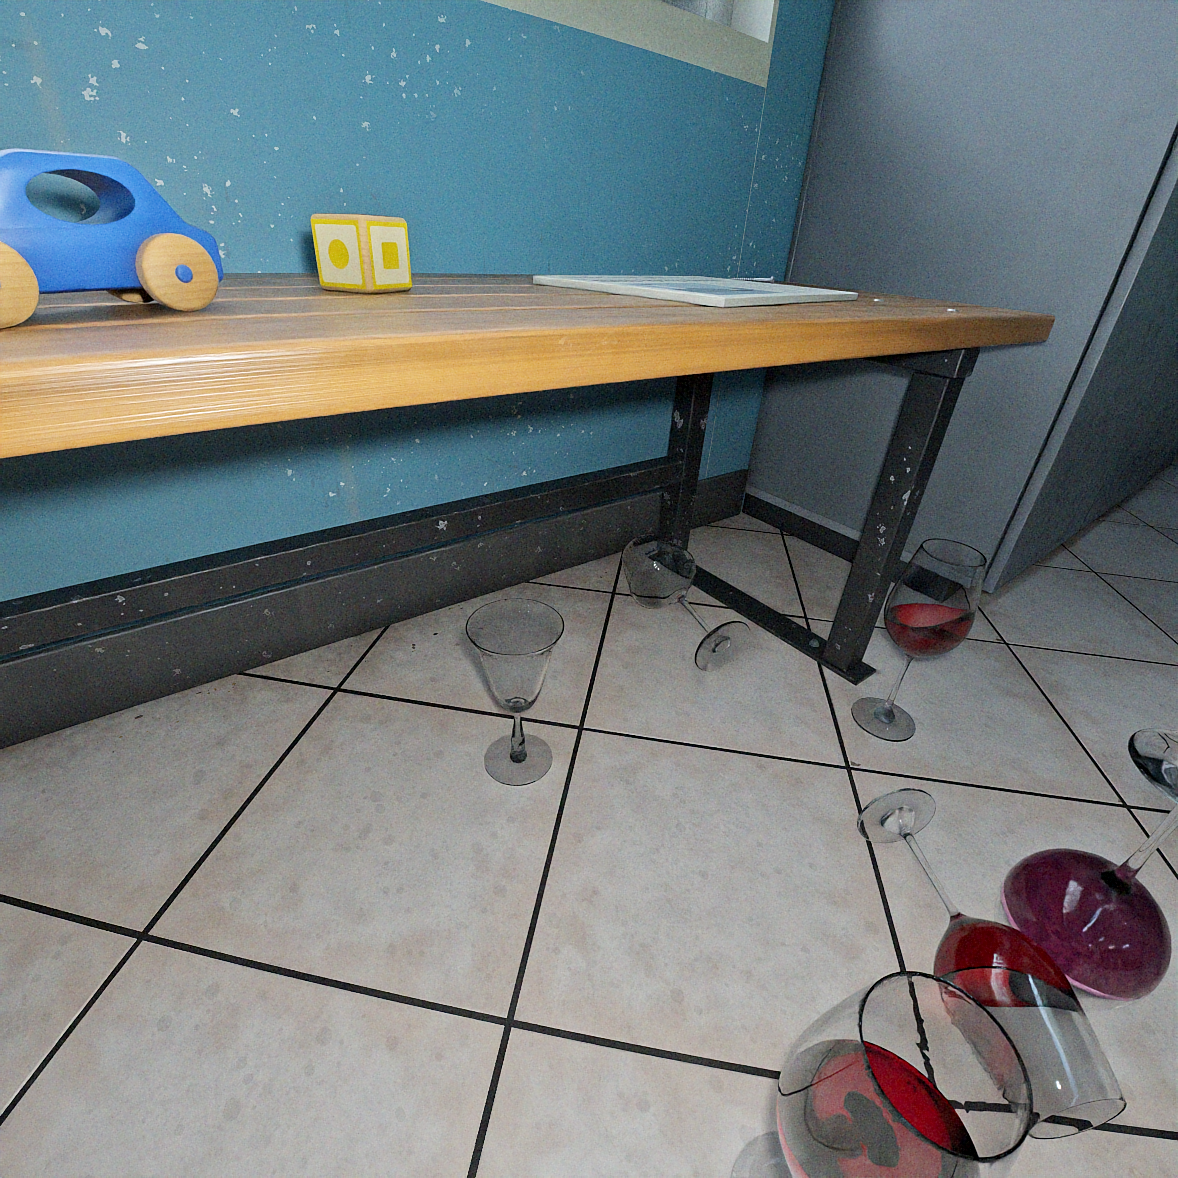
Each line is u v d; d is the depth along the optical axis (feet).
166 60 1.471
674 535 3.180
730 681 2.468
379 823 1.785
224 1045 1.260
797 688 2.451
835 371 3.182
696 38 2.331
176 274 0.833
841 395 3.194
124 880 1.569
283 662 2.414
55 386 0.569
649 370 1.040
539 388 0.922
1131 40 1.914
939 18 2.337
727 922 1.577
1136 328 2.436
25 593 1.807
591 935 1.529
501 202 2.171
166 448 1.876
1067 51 2.058
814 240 3.062
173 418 0.644
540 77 2.050
